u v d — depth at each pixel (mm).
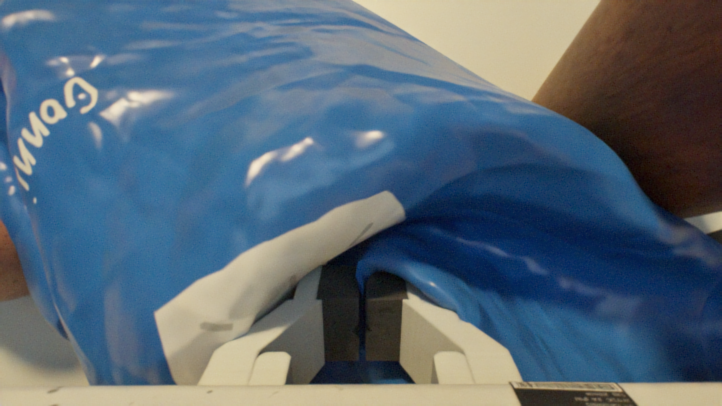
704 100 63
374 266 85
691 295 98
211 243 63
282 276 68
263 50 92
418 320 80
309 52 89
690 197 80
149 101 82
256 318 75
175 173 71
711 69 59
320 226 66
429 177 71
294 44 94
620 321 105
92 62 87
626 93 79
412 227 123
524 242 111
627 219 80
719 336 99
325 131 67
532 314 102
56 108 81
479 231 116
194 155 71
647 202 82
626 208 78
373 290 87
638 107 77
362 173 65
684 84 65
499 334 80
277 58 88
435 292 79
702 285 94
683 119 68
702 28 58
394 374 98
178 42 96
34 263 104
